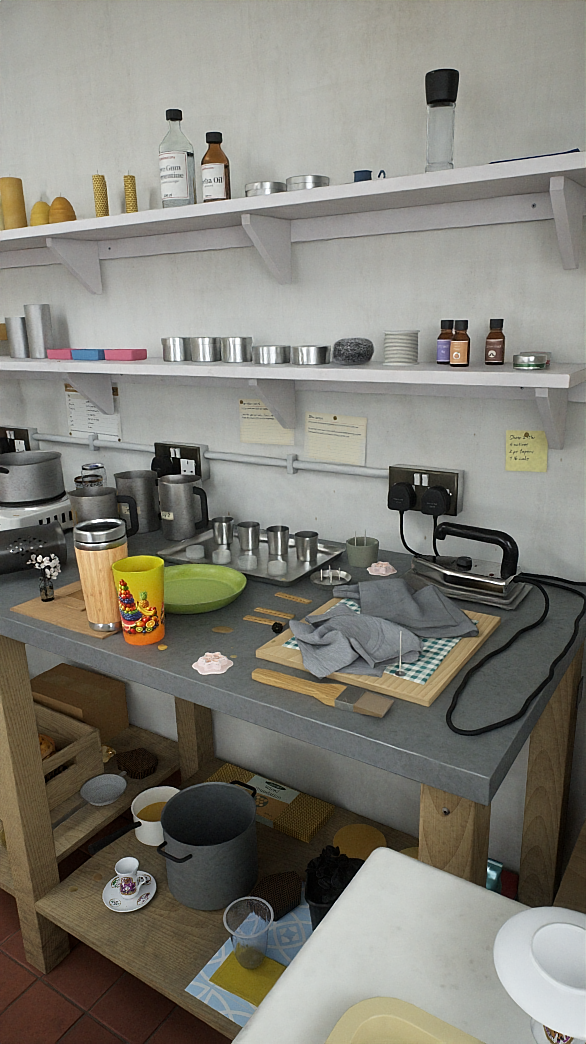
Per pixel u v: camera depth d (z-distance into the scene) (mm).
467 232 1283
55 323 1936
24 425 2124
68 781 1850
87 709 2011
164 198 1464
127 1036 1446
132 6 1548
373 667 1003
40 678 2168
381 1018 549
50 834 1538
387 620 1076
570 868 1158
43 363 1702
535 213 1193
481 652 1074
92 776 1920
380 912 678
